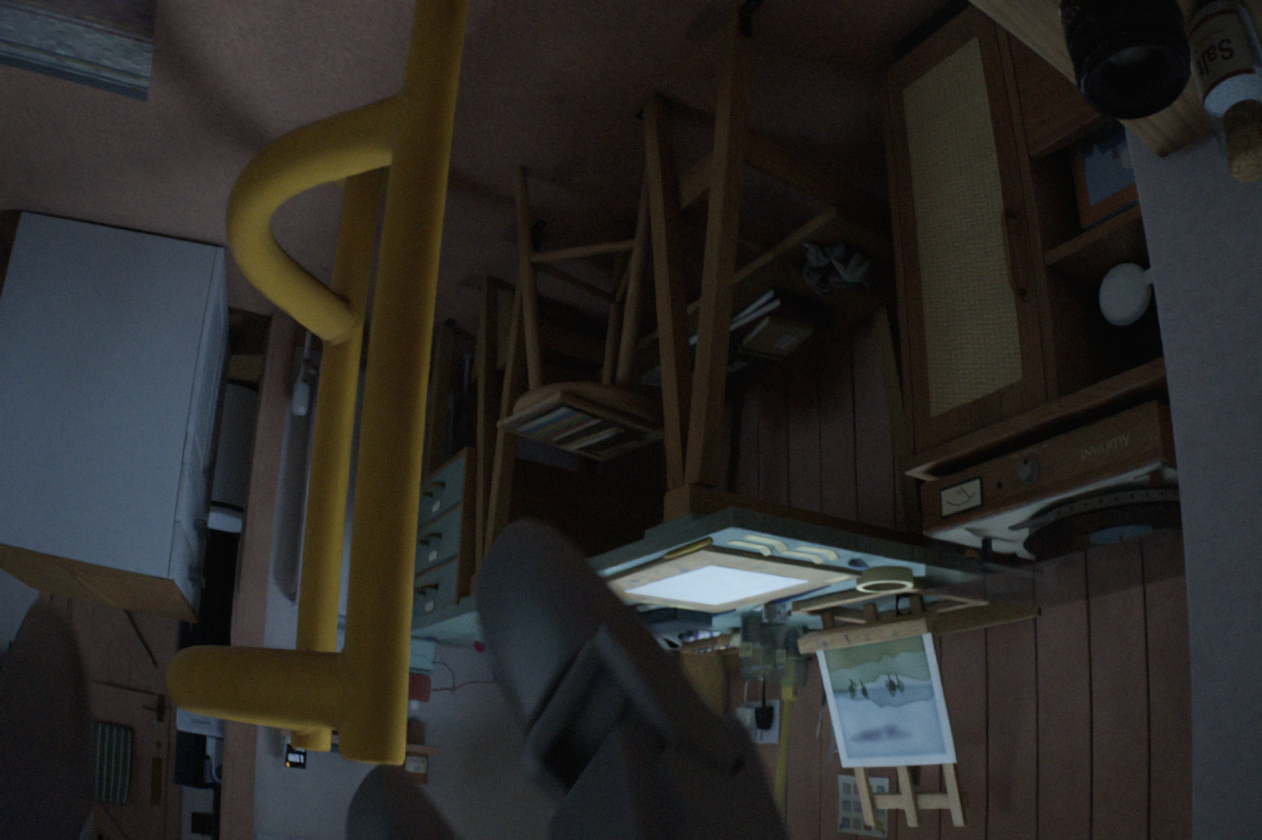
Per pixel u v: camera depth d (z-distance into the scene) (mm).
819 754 2038
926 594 1529
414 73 1207
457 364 2994
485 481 2249
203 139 1897
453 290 2555
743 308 1968
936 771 1727
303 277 1658
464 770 2726
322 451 1733
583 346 2305
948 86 1402
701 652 2292
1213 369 464
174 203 2135
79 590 2391
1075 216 1283
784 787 2120
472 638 2432
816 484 2212
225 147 1929
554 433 1899
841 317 1980
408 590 1054
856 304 1921
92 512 2044
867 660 1631
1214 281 469
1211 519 452
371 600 1022
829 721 2029
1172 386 489
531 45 1652
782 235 1832
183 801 4598
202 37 1594
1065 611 1527
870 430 2074
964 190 1346
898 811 1793
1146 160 522
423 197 1159
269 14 1552
